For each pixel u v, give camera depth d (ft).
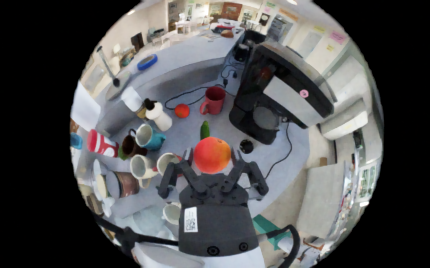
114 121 0.806
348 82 1.703
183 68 0.995
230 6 8.778
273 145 1.422
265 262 1.907
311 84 0.401
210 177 0.385
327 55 2.515
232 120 1.302
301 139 1.593
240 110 1.017
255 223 1.968
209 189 0.332
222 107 1.374
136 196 0.781
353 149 3.446
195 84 1.485
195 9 7.262
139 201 0.768
